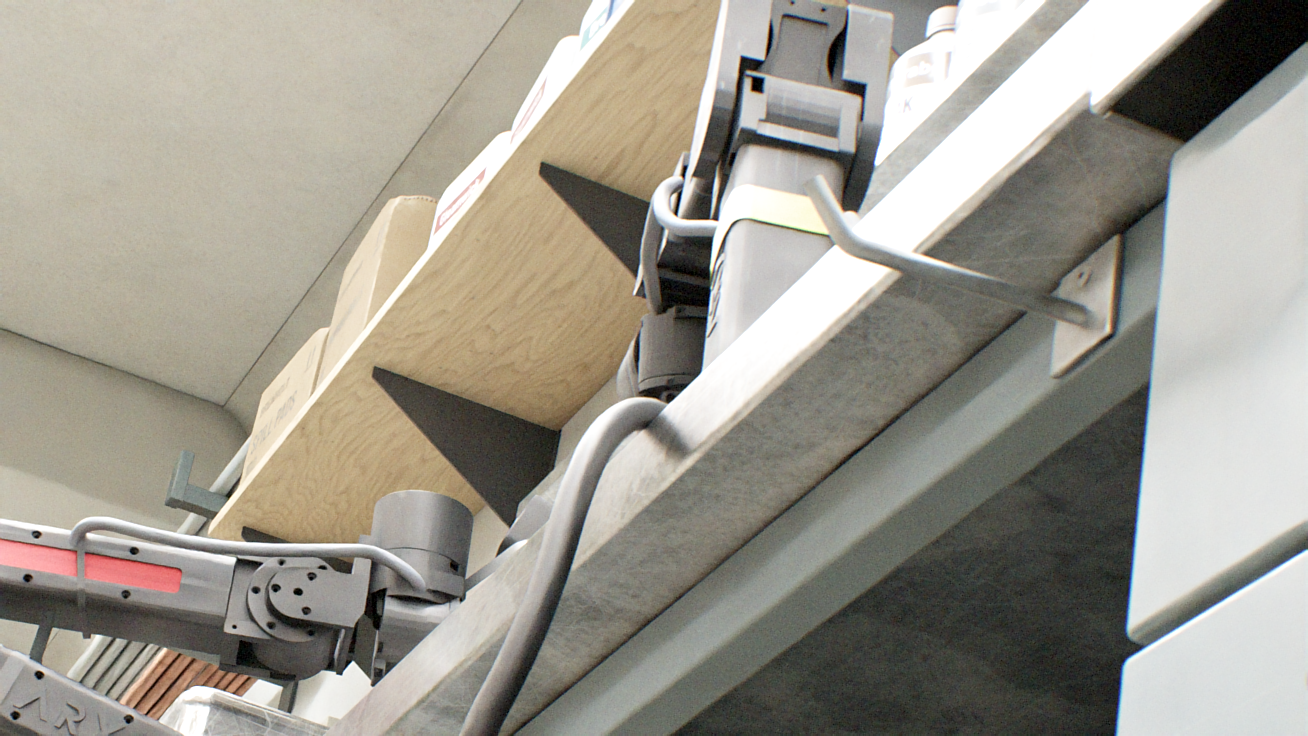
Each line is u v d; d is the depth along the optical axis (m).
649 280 1.725
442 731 1.242
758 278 1.393
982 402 0.891
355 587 1.842
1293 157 0.716
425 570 1.856
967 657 1.086
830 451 0.980
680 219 1.711
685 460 1.007
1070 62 0.809
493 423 3.476
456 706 1.217
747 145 1.468
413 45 4.197
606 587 1.098
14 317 5.104
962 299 0.887
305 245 4.711
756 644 1.028
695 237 1.717
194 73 4.368
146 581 1.849
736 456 0.996
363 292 3.614
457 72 4.230
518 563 1.153
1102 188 0.825
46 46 4.387
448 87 4.266
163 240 4.787
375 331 3.390
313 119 4.406
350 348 3.464
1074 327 0.841
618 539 1.064
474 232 3.170
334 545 1.844
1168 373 0.741
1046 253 0.858
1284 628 0.649
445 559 1.866
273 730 2.075
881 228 0.904
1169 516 0.716
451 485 3.669
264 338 4.989
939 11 2.339
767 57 1.542
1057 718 1.113
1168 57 0.799
